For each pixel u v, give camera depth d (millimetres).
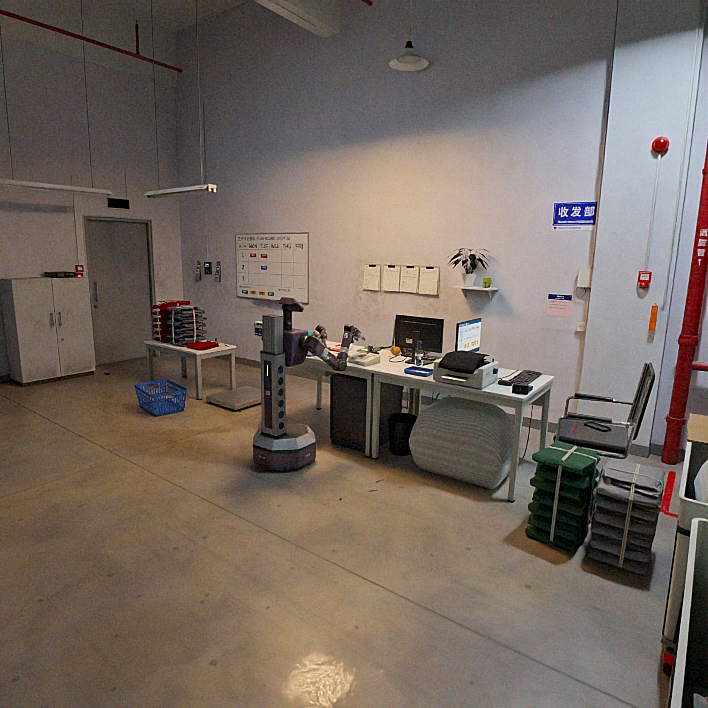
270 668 1931
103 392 5669
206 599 2316
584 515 2826
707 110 3568
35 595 2298
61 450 4000
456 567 2598
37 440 4195
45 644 2007
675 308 3891
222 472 3676
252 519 3035
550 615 2246
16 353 5746
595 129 4040
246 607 2270
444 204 4958
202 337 5850
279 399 3655
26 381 5783
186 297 7838
